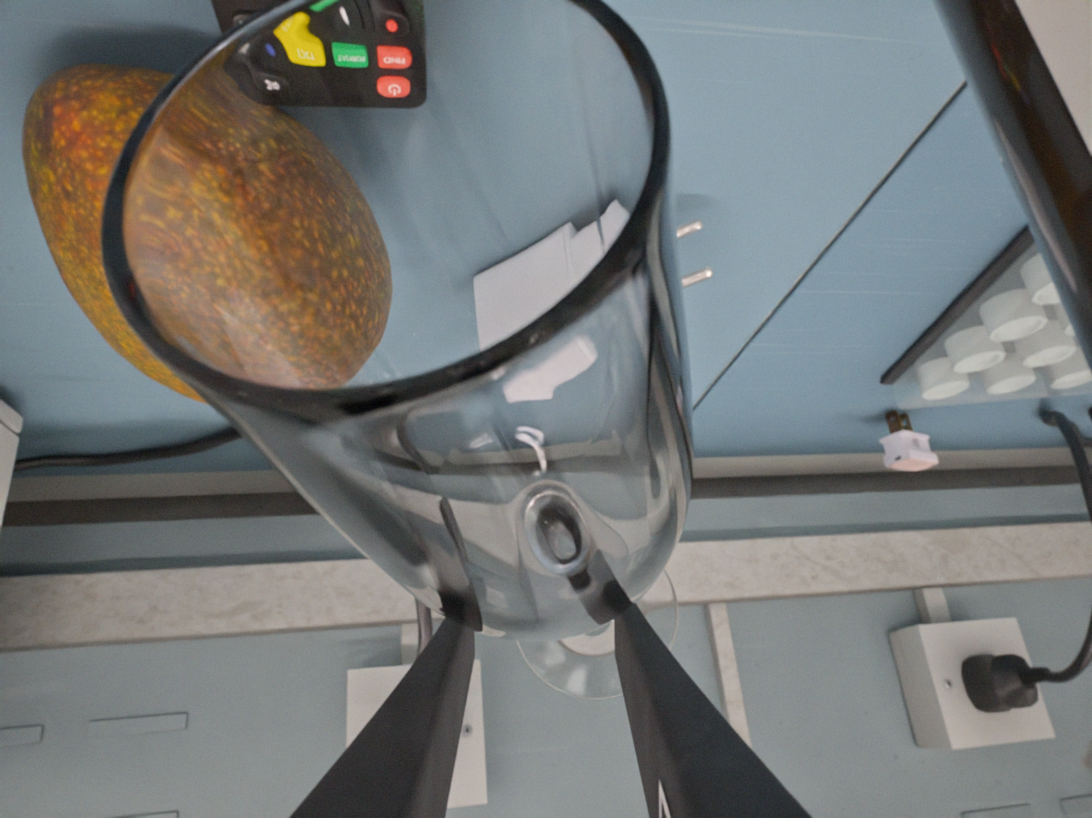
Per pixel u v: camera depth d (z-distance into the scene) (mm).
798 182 248
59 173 160
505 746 440
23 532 443
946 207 268
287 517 473
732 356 365
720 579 484
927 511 554
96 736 406
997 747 490
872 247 288
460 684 134
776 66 202
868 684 492
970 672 463
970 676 462
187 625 420
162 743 411
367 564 450
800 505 538
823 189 252
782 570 494
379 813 81
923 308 337
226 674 431
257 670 434
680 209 255
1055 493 580
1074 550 538
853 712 483
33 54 178
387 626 456
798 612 505
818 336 354
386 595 444
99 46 178
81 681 417
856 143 233
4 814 386
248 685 430
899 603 520
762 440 485
